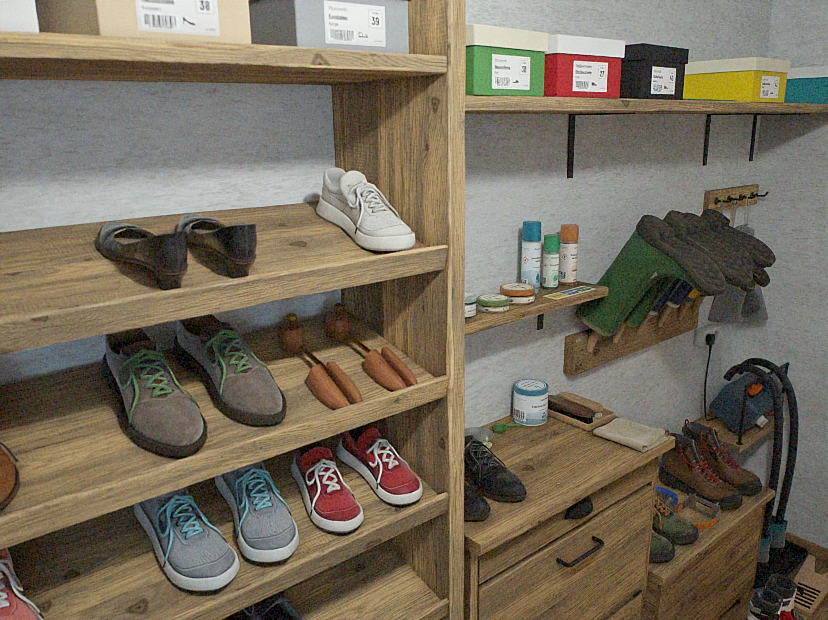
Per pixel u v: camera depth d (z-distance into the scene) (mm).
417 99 1197
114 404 1092
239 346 1154
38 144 1085
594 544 1725
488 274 1815
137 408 1021
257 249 1128
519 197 1833
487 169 1737
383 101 1273
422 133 1203
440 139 1169
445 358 1267
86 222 1155
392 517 1259
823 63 2419
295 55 950
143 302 882
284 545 1136
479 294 1808
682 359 2596
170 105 1206
